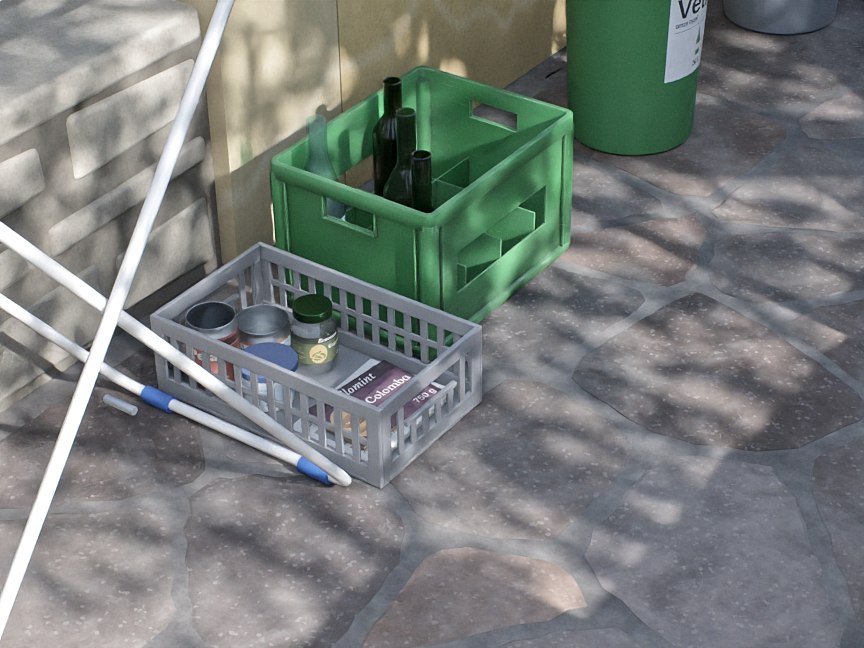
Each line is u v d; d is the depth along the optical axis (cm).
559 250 295.4
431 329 270.4
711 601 231.2
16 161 251.4
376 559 238.5
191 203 286.2
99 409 266.0
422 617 229.5
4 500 249.5
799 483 250.3
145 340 200.5
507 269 284.5
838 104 340.0
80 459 256.6
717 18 371.0
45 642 226.9
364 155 293.1
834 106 339.4
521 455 255.9
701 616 229.0
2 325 259.8
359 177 316.5
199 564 238.3
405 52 316.0
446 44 325.9
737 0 364.8
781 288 289.6
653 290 289.9
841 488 249.0
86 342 275.3
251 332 279.7
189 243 288.1
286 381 251.1
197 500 248.9
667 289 290.1
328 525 244.2
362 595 233.0
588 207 310.8
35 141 253.9
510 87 347.8
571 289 290.3
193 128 280.8
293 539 242.0
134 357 276.5
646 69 314.6
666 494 248.5
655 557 238.1
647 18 309.0
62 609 231.7
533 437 259.2
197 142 281.8
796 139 329.6
